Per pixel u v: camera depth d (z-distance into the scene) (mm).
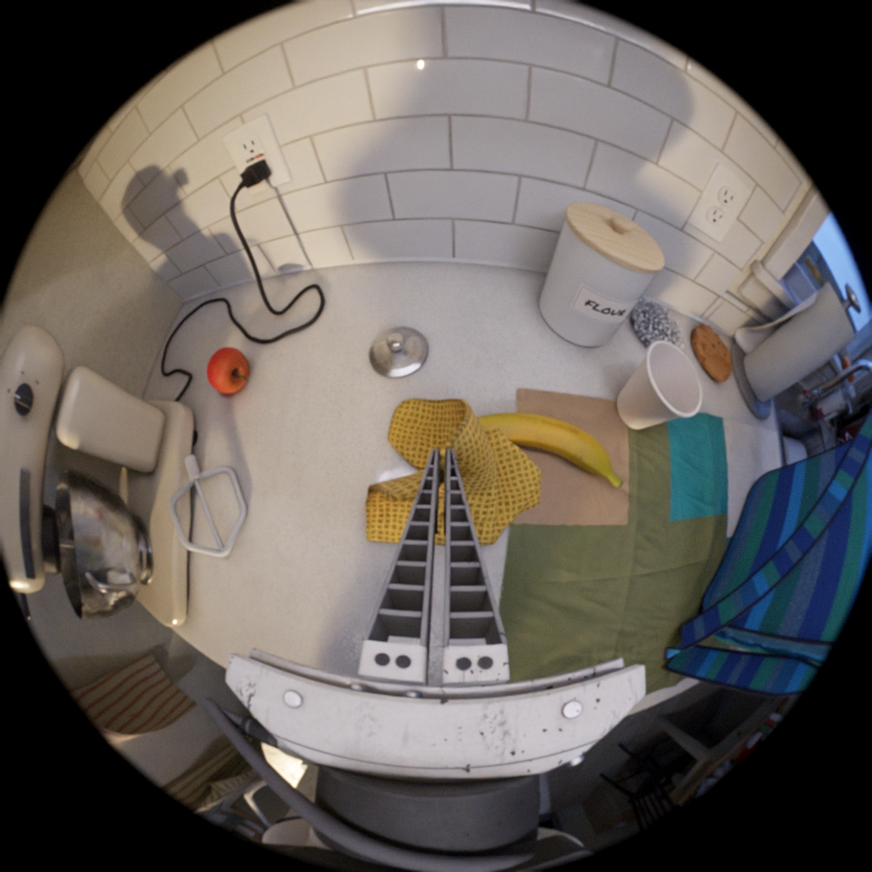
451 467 151
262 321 353
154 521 237
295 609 242
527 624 228
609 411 284
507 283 343
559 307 278
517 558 249
